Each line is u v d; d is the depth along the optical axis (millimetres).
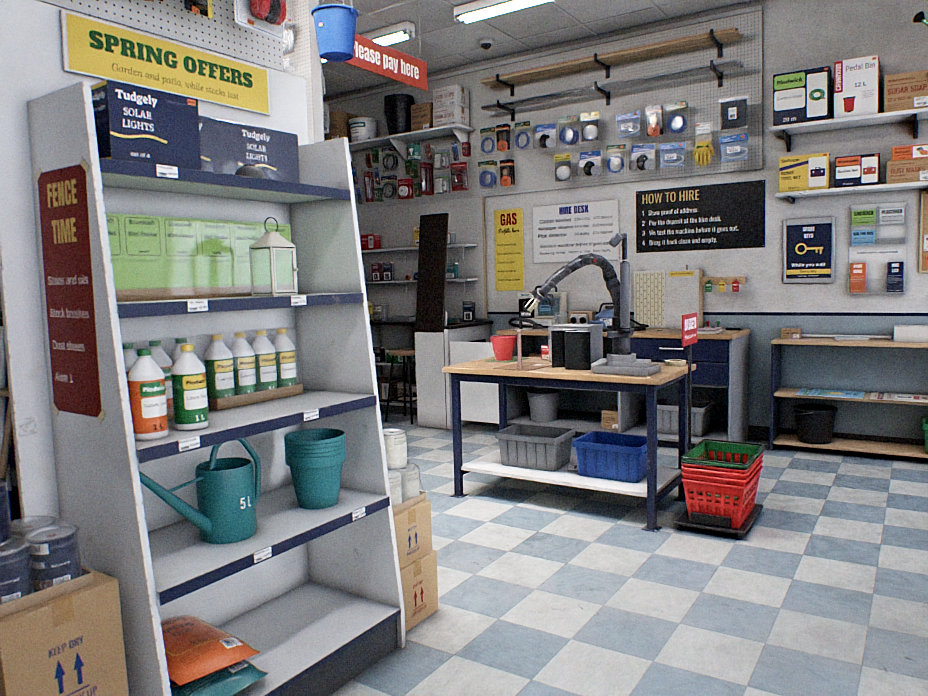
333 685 2182
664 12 5274
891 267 4712
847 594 2729
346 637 2232
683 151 5265
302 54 4614
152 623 1670
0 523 1492
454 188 6464
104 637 1610
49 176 1742
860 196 4810
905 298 4718
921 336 4523
